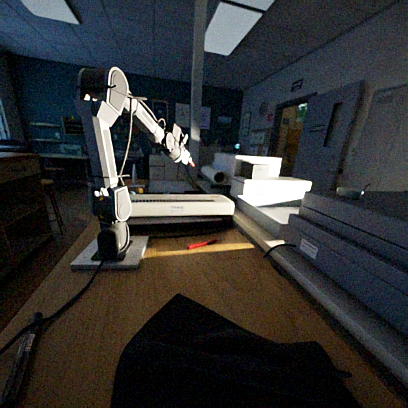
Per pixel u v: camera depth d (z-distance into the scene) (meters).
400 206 0.475
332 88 2.689
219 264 0.528
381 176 1.742
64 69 4.251
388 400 0.256
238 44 2.917
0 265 1.592
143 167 5.272
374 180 1.798
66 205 3.445
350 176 2.018
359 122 2.344
